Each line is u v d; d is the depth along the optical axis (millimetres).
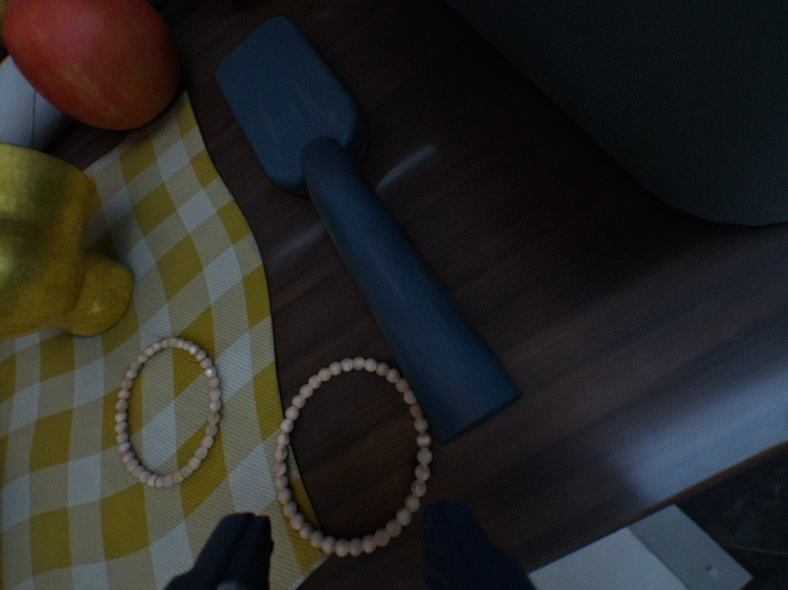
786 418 108
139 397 195
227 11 265
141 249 227
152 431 186
